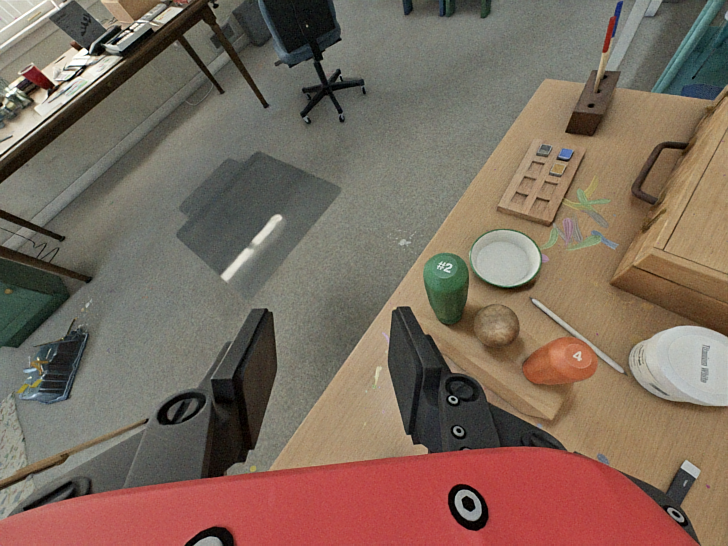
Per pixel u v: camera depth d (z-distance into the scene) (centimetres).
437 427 7.5
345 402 35.5
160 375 147.8
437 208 148.5
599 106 40.6
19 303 173.8
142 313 171.2
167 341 156.6
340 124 202.5
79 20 167.3
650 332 30.4
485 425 6.4
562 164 40.9
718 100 36.5
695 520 23.9
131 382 150.7
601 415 28.5
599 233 36.4
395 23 245.6
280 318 143.9
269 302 150.1
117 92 249.1
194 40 273.8
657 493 5.9
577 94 47.5
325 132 203.0
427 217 147.6
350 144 189.9
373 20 258.6
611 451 27.1
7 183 224.5
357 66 230.9
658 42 158.8
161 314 166.7
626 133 41.8
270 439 118.9
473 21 215.8
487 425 6.4
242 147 222.7
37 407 160.2
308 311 141.5
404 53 221.2
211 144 237.1
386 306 39.7
